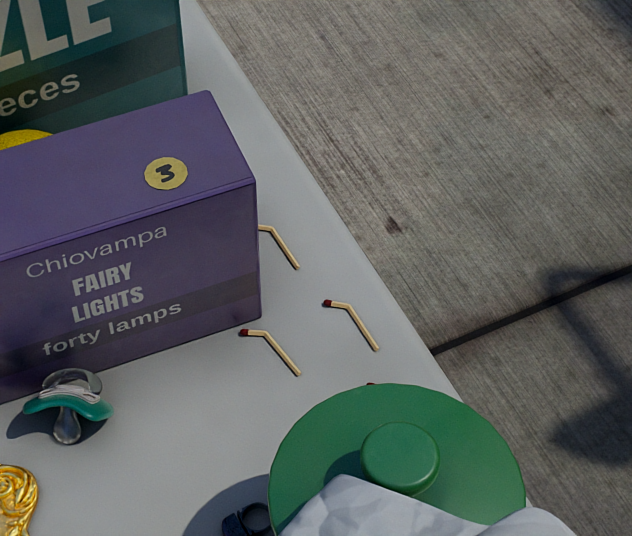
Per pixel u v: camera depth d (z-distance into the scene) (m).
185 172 0.660
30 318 0.673
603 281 1.677
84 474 0.693
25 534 0.667
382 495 0.535
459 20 1.978
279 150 0.830
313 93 1.894
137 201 0.650
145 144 0.673
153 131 0.679
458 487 0.574
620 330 1.624
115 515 0.677
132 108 0.829
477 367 1.598
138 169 0.663
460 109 1.865
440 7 1.998
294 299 0.758
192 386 0.724
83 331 0.698
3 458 0.700
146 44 0.795
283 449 0.594
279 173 0.818
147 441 0.704
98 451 0.701
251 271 0.713
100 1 0.753
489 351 1.611
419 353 0.733
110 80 0.802
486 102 1.871
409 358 0.731
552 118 1.848
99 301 0.683
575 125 1.838
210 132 0.677
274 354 0.735
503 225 1.732
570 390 1.573
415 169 1.798
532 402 1.565
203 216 0.662
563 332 1.625
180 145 0.672
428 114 1.861
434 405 0.604
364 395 0.609
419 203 1.760
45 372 0.713
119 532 0.671
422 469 0.548
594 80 1.891
